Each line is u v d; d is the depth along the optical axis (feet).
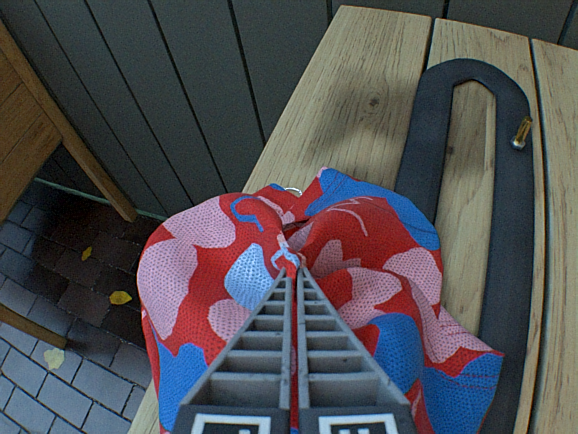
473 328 0.687
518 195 0.805
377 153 0.948
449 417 0.544
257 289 0.648
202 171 3.108
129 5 1.860
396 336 0.521
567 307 0.675
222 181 3.165
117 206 4.141
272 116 2.267
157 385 0.665
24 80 2.594
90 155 3.527
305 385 0.285
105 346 3.605
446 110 0.976
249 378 0.295
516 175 0.834
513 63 1.099
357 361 0.327
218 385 0.295
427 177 0.861
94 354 3.564
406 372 0.486
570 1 1.101
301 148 0.984
